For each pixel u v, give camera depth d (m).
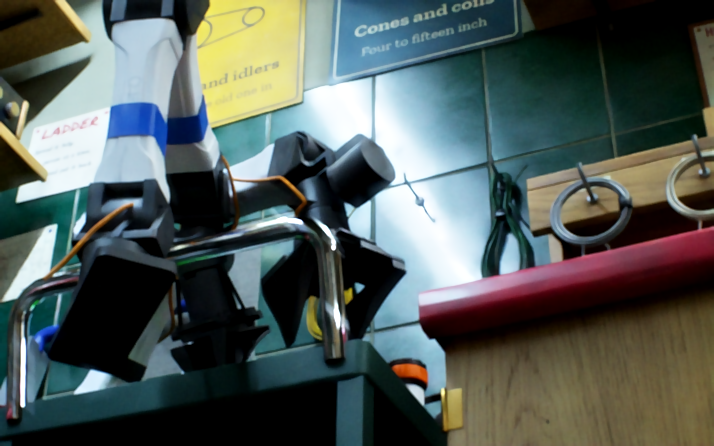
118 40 1.283
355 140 1.432
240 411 1.208
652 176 1.592
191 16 1.321
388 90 2.222
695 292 1.111
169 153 1.448
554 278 1.142
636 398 1.077
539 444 1.089
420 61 2.227
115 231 1.156
